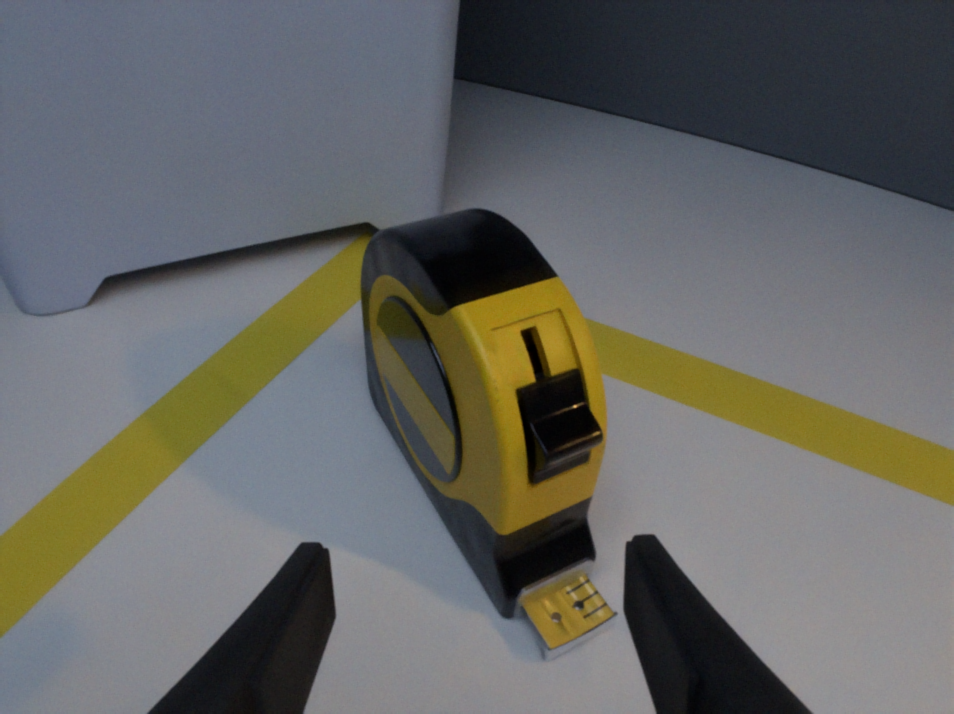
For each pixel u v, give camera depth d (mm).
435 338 198
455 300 182
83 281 330
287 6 287
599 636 217
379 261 226
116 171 302
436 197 394
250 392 298
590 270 380
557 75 569
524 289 188
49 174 289
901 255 411
